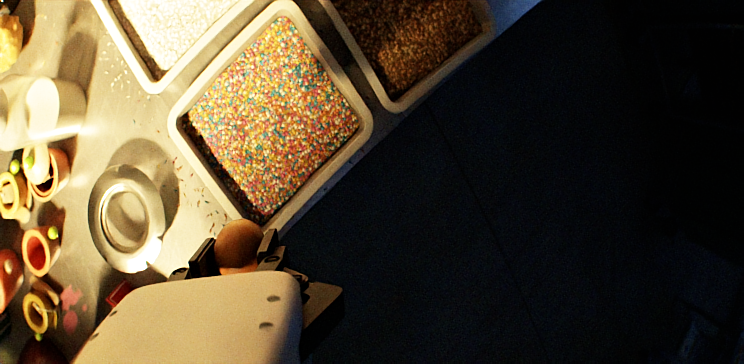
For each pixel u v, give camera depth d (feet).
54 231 1.104
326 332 0.535
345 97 1.281
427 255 4.944
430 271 5.019
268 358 0.355
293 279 0.524
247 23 1.197
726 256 4.433
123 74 1.121
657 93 5.300
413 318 5.155
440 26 1.285
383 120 1.412
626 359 7.051
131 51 1.004
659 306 6.973
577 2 4.453
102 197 1.114
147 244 1.204
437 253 4.972
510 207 5.063
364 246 4.706
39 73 0.991
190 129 1.187
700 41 3.306
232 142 1.233
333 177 1.428
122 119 1.166
